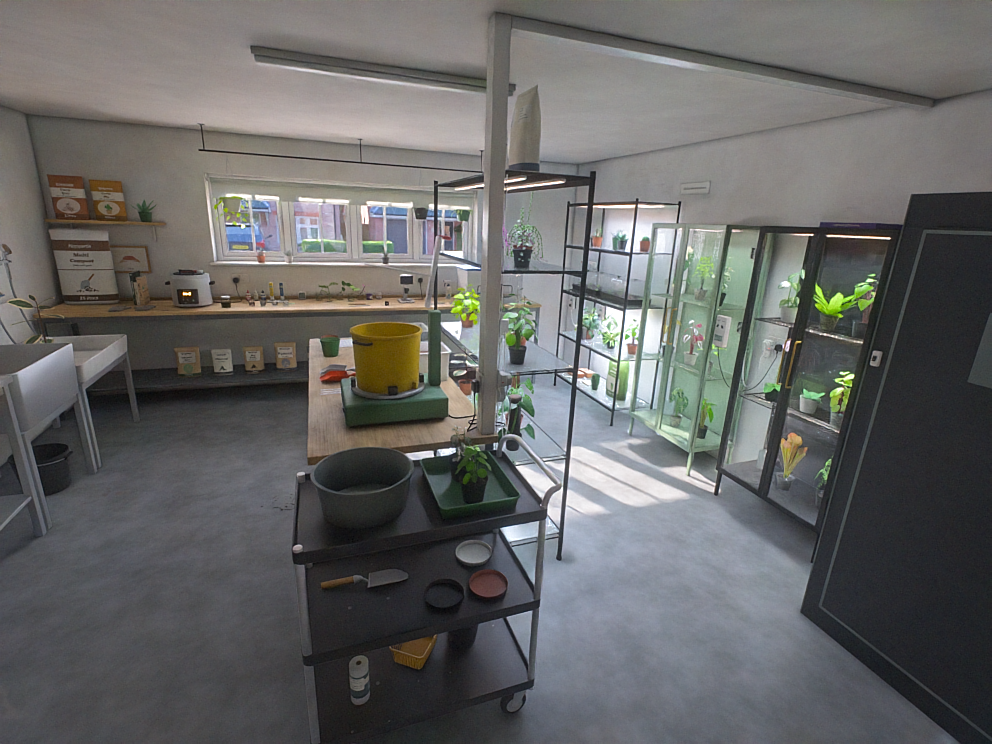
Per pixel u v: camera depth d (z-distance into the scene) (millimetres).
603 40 1767
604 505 3199
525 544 2778
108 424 4059
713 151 3755
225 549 2630
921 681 1882
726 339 3255
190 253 4589
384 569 1804
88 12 1780
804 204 3089
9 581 2344
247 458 3603
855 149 2780
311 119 3634
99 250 4184
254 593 2336
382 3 1596
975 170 2285
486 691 1736
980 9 1458
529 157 2166
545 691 1911
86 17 1829
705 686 1961
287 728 1732
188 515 2906
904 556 1910
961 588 1742
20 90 3095
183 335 4762
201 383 4381
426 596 1679
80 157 4124
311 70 2173
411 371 2156
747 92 2432
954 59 1868
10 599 2239
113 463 3452
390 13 1672
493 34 1644
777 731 1797
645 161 4521
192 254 4597
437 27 1777
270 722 1750
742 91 2419
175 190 4413
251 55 2192
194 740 1680
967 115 2300
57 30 1981
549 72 2250
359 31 1849
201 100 3155
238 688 1869
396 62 2201
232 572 2465
